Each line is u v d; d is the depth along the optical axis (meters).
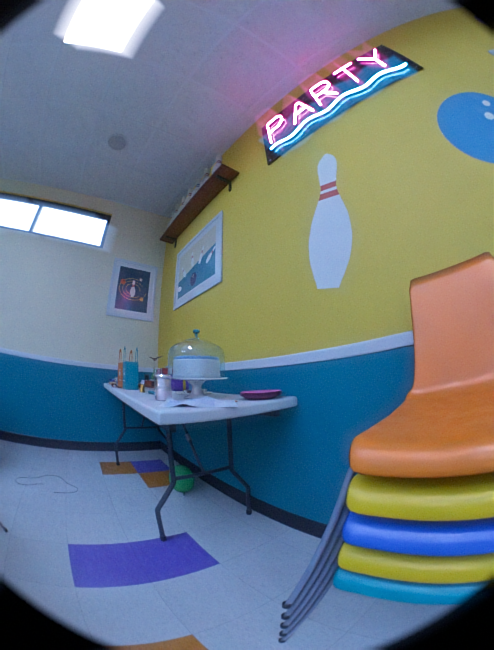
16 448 1.044
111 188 2.271
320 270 0.991
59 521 0.499
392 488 0.204
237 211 1.613
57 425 1.533
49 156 1.512
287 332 1.088
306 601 0.174
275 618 0.197
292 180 1.207
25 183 1.667
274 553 0.583
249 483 1.081
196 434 1.598
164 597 0.267
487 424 0.156
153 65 0.994
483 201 0.430
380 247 0.774
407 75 0.566
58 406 1.607
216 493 1.226
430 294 0.529
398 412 0.388
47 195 1.887
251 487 1.063
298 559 0.520
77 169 1.838
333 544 0.244
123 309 2.333
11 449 0.976
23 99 0.720
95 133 1.487
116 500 0.921
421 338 0.510
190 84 1.245
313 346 0.961
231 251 1.582
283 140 1.266
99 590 0.192
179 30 0.731
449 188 0.537
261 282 1.289
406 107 0.629
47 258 1.846
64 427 1.575
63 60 0.607
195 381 1.038
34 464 0.953
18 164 1.383
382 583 0.115
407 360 0.638
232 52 0.986
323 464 0.787
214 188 1.846
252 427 1.155
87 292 2.106
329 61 1.001
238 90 1.348
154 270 2.686
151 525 0.749
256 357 1.226
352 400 0.770
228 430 1.053
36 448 1.245
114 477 1.240
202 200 1.983
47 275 1.825
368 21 0.525
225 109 1.534
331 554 0.238
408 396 0.469
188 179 2.354
